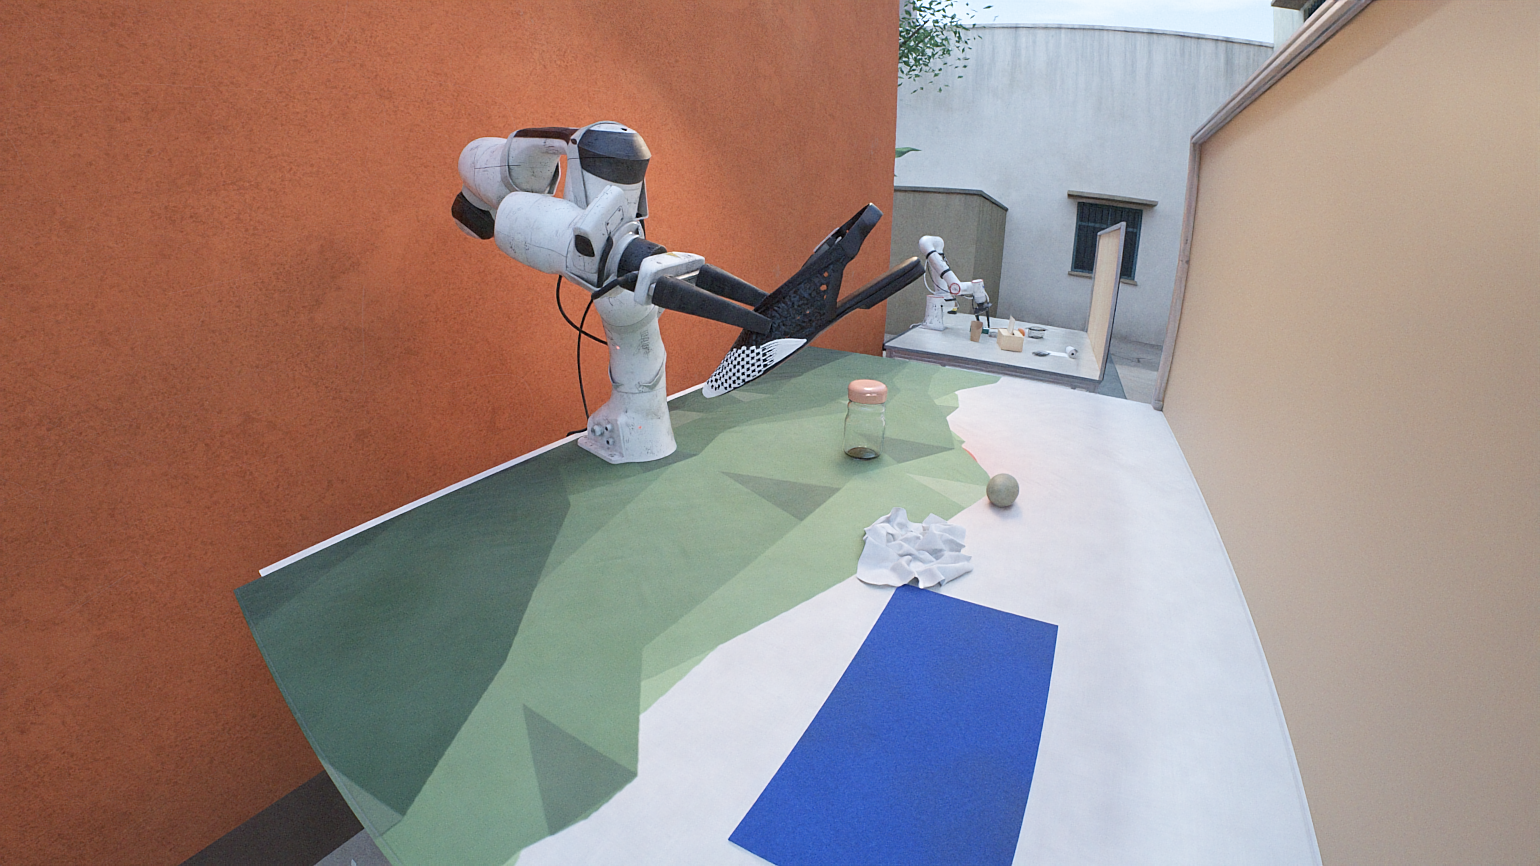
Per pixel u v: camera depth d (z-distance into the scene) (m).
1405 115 0.314
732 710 0.500
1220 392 0.938
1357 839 0.233
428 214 0.921
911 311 6.779
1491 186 0.214
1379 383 0.380
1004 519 0.871
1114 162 7.220
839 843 0.359
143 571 0.530
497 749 0.421
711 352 1.909
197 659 0.608
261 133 0.594
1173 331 1.422
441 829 0.331
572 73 1.120
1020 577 0.715
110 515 0.482
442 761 0.396
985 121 8.022
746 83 1.725
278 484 0.748
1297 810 0.311
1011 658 0.560
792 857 0.347
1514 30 0.164
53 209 0.354
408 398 0.972
